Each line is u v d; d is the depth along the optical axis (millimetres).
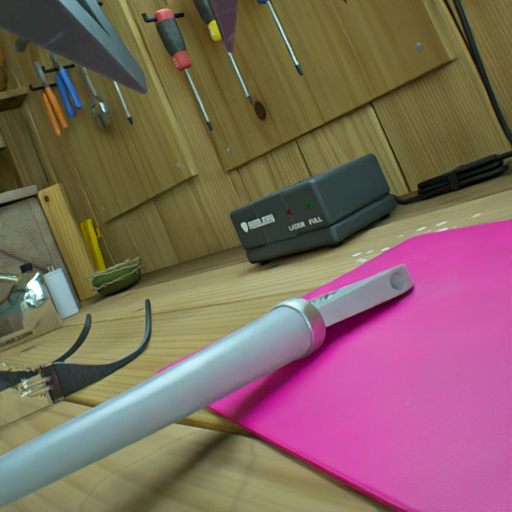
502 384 149
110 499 186
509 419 131
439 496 115
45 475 153
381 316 258
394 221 532
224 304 478
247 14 815
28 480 149
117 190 1264
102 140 1256
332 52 719
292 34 761
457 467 122
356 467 141
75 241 1225
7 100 1510
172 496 171
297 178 851
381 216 559
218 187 1007
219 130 935
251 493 154
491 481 112
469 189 517
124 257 1368
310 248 549
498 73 578
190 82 891
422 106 659
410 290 278
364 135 736
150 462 205
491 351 172
